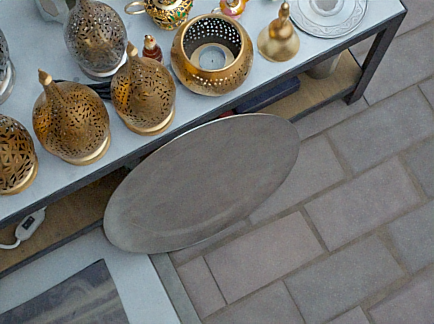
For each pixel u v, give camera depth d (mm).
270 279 1270
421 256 1280
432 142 1343
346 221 1297
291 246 1286
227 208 1246
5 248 1176
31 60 993
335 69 1271
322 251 1285
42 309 1247
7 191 927
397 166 1328
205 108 974
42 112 832
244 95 979
